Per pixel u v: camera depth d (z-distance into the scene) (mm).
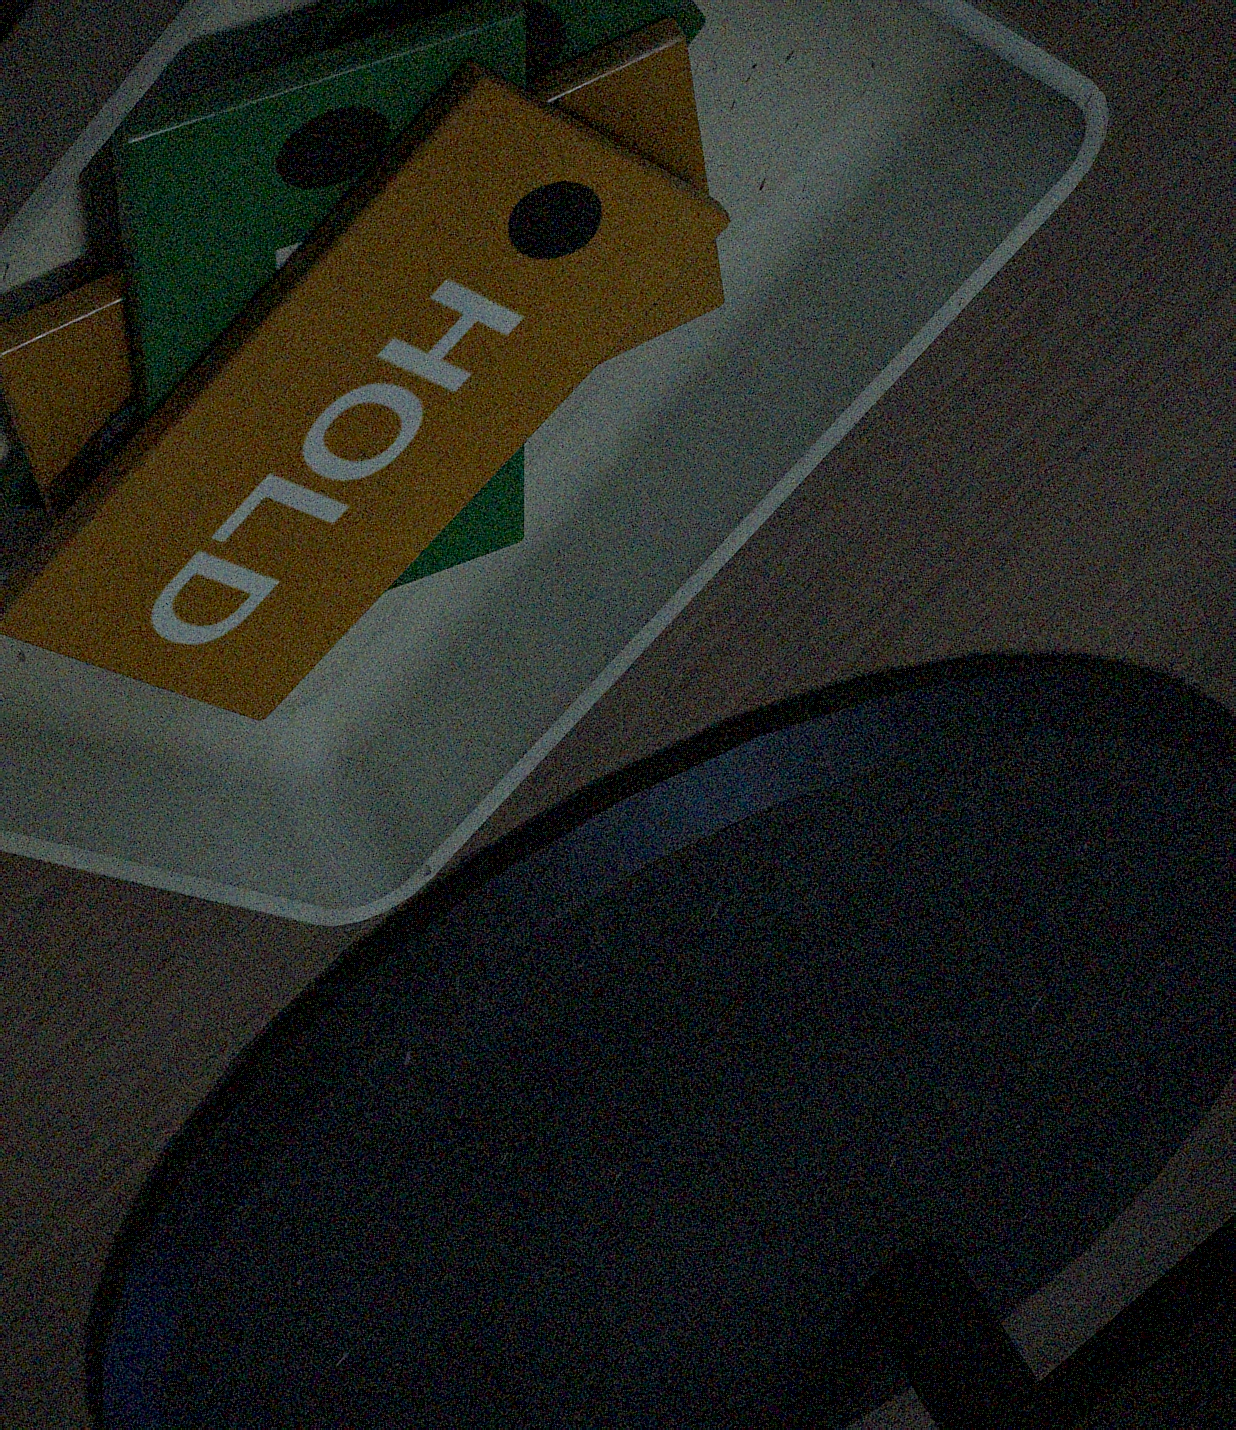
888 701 288
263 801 257
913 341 240
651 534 249
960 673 293
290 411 222
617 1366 335
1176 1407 456
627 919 285
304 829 258
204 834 249
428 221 216
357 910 256
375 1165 293
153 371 218
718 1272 329
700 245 229
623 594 249
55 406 219
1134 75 254
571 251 224
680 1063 302
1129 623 303
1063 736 296
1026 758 296
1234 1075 371
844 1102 318
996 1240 354
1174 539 297
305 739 259
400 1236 302
